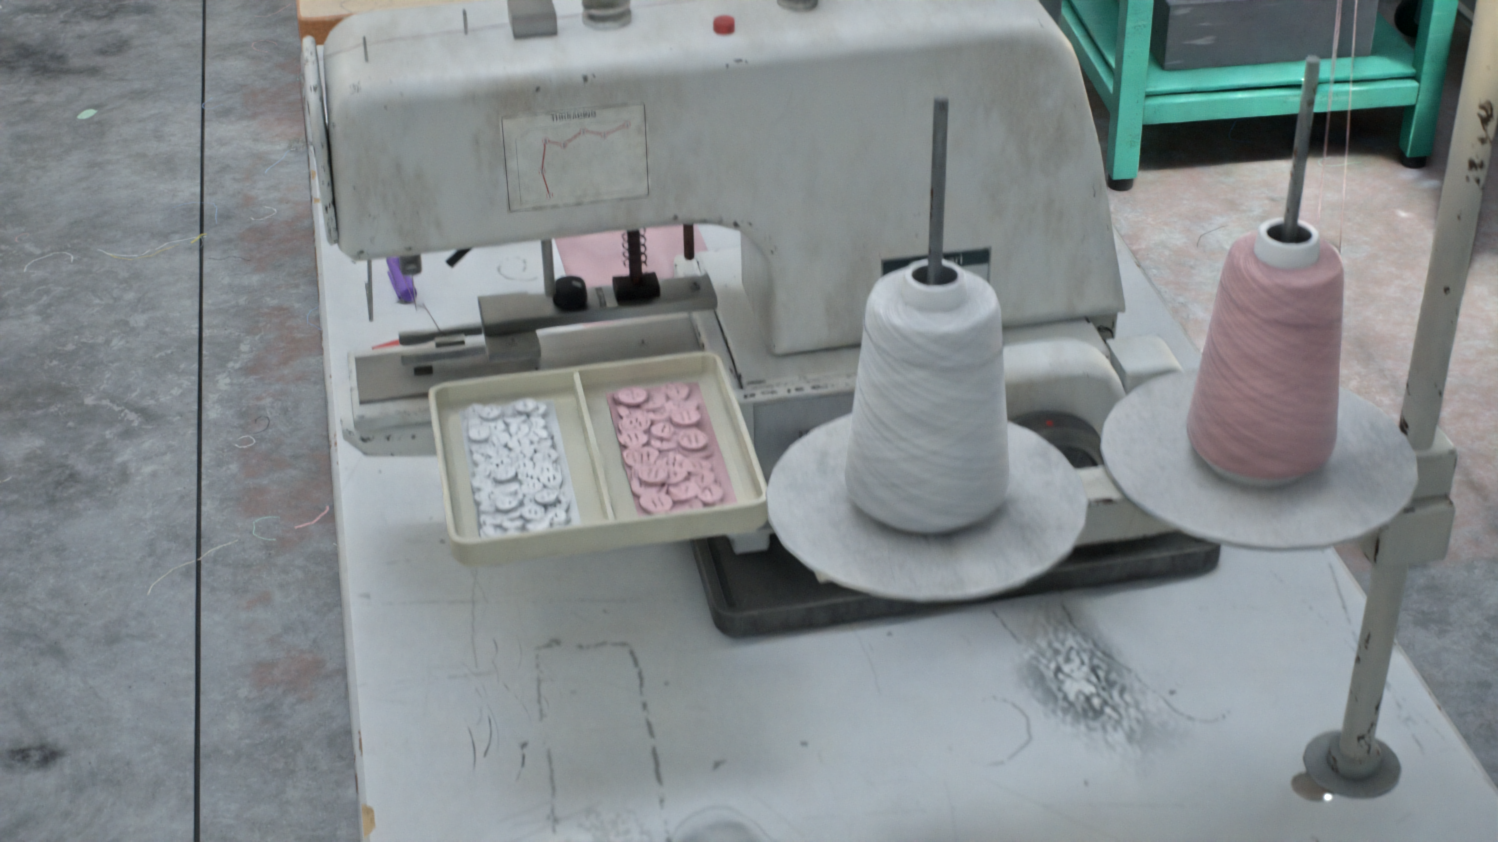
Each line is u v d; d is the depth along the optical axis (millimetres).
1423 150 3160
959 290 866
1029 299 1176
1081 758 1090
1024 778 1079
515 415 1101
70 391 2749
